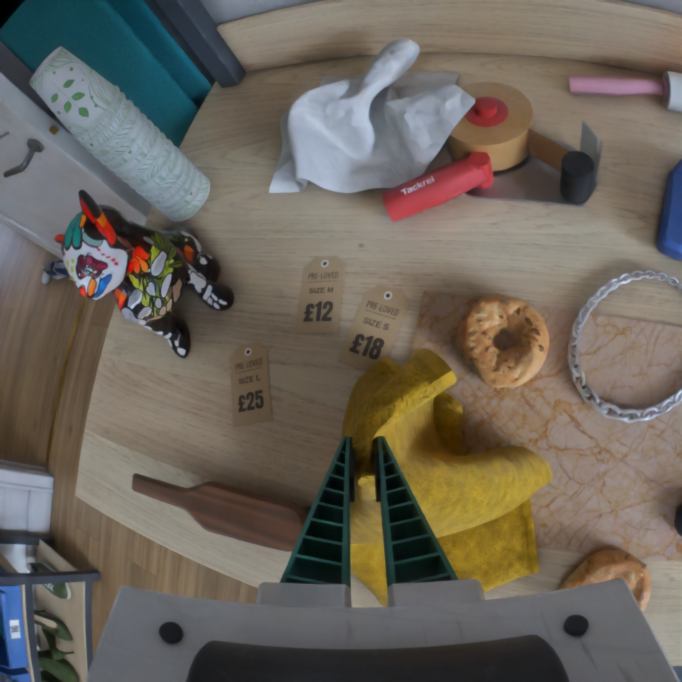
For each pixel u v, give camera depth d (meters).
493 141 0.468
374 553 0.399
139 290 0.443
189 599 0.098
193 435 0.518
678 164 0.454
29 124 0.597
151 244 0.429
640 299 0.452
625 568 0.367
